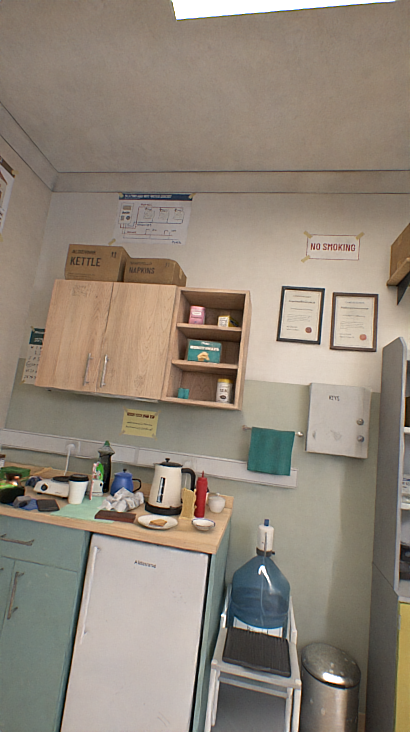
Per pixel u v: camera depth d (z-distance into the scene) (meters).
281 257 2.048
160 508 1.577
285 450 1.782
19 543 1.358
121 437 2.023
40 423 2.116
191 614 1.277
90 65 1.549
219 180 2.149
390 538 1.498
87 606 1.301
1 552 1.409
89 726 1.269
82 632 1.285
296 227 2.063
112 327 1.815
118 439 2.023
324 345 1.926
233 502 1.867
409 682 1.301
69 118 1.851
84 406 2.090
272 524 1.819
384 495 1.619
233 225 2.129
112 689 1.277
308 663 1.492
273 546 1.801
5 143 1.956
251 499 1.855
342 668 1.462
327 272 1.990
